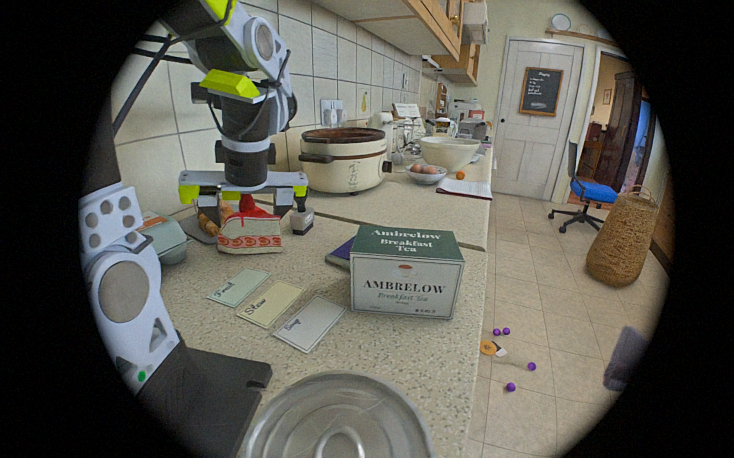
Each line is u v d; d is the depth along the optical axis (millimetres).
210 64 243
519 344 1320
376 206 614
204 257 395
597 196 2311
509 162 3484
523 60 2951
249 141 288
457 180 817
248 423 181
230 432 168
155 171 445
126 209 132
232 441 162
